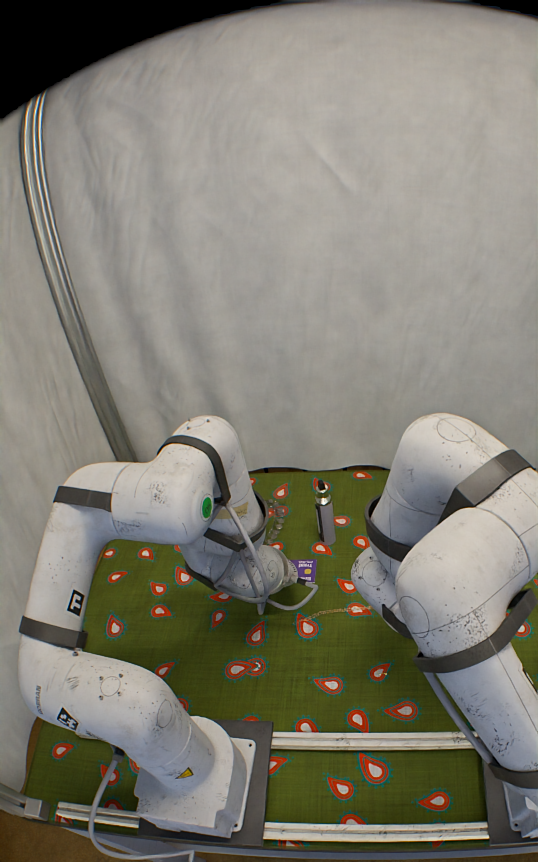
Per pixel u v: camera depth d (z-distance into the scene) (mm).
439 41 330
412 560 337
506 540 337
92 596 846
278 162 519
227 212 587
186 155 491
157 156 481
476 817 629
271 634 797
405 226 617
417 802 643
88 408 818
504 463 363
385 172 539
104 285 664
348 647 782
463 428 377
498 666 323
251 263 663
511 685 326
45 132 362
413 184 560
